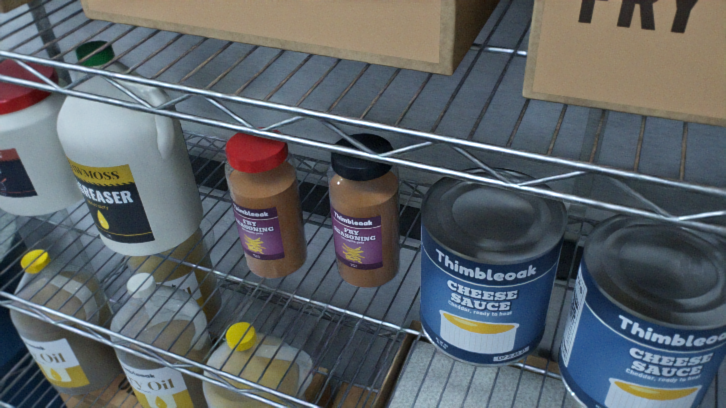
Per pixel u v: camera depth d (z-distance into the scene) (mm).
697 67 396
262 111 1138
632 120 871
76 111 804
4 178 961
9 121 913
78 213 1610
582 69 423
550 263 673
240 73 1104
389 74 983
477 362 751
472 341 729
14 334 1477
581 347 672
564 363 724
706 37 383
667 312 585
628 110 430
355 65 998
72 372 1173
